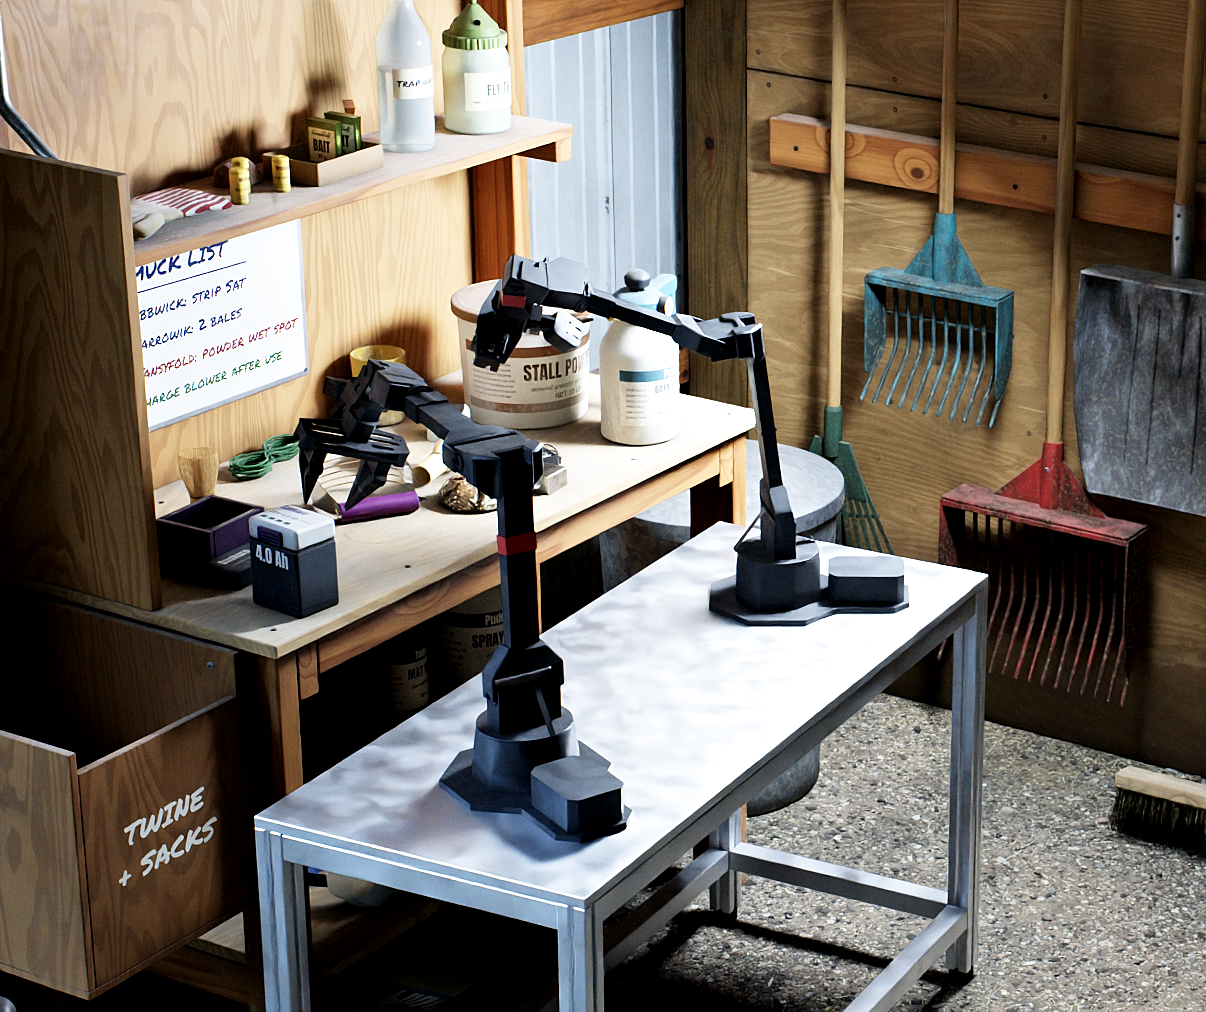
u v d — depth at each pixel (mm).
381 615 3893
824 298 5448
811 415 5542
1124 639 5179
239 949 3981
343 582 3892
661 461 4394
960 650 4438
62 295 3675
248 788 3781
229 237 3926
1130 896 4935
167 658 3763
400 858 3502
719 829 4734
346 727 4502
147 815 3622
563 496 4232
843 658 4099
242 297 4265
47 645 3862
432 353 4694
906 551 5532
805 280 5456
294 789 3802
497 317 4032
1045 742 5488
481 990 4539
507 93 4480
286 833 3561
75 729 3886
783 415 5573
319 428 3824
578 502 4218
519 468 3559
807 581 4240
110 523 3758
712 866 4686
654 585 4322
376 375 3741
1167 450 5091
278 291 4332
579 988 3457
